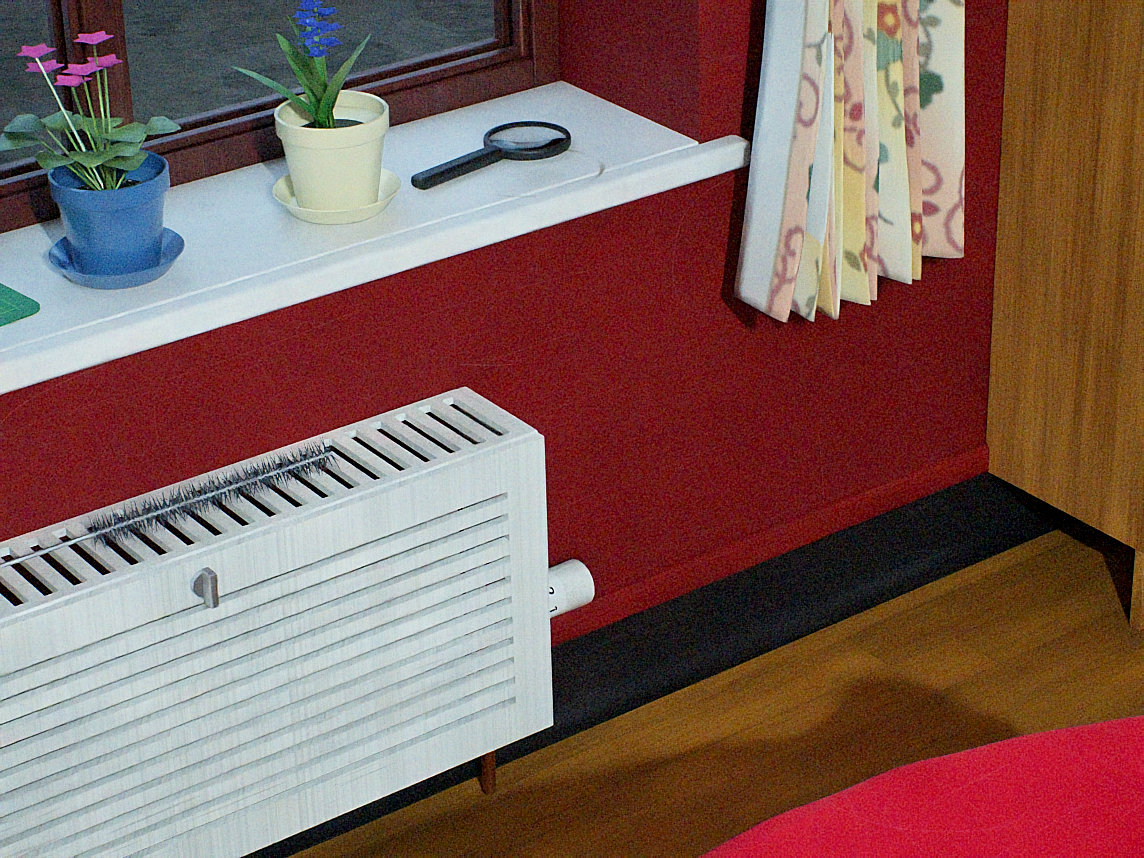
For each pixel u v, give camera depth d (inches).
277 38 105.62
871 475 124.85
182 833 101.38
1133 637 123.33
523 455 104.21
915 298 122.32
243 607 98.74
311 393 104.01
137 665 96.83
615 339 112.36
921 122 113.99
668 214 111.62
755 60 111.43
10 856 96.51
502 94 116.39
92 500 99.79
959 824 60.23
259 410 102.84
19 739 94.92
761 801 112.70
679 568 119.09
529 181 107.80
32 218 105.00
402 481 101.53
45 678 94.65
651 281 112.40
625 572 117.60
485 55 115.83
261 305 99.60
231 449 102.71
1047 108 118.79
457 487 102.79
